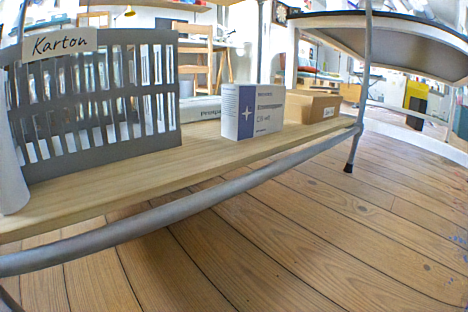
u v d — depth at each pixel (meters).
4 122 0.145
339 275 0.336
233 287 0.333
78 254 0.168
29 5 1.037
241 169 0.800
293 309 0.281
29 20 1.162
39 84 0.201
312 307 0.279
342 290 0.301
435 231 0.374
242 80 2.813
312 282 0.331
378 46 1.098
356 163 0.860
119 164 0.308
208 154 0.353
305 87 3.351
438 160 0.900
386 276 0.302
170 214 0.237
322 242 0.430
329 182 0.700
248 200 0.605
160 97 0.417
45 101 0.214
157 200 0.592
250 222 0.511
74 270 0.321
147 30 0.275
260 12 0.908
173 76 0.334
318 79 3.462
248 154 0.355
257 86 0.404
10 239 0.135
